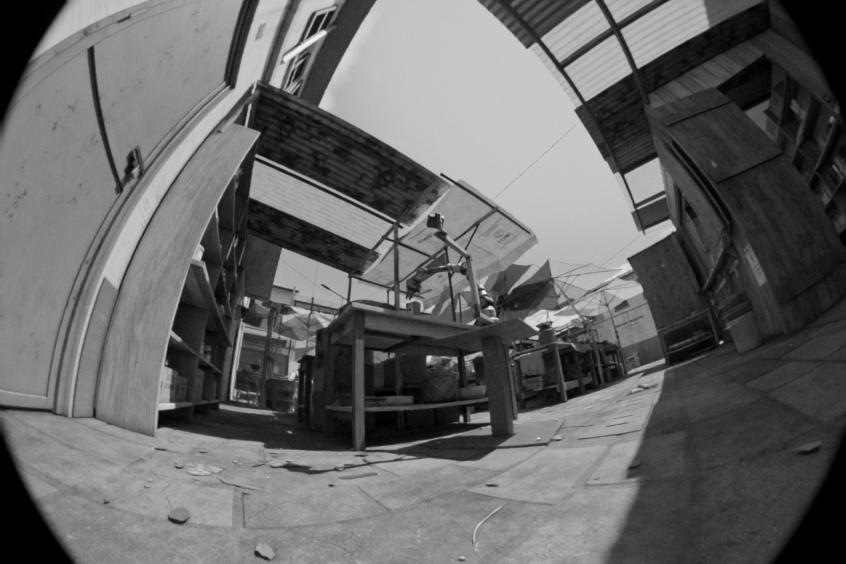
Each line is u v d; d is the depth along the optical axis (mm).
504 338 1464
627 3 809
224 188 1073
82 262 356
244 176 1632
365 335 1518
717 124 869
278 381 3882
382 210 2800
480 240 3111
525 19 1213
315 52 2958
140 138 518
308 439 1215
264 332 9827
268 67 1492
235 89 1151
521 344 9811
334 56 3333
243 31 811
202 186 986
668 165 1575
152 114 527
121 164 454
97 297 426
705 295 2535
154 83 439
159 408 572
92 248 399
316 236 3188
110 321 508
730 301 944
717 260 1425
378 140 2042
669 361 2784
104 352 451
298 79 3013
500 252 3331
